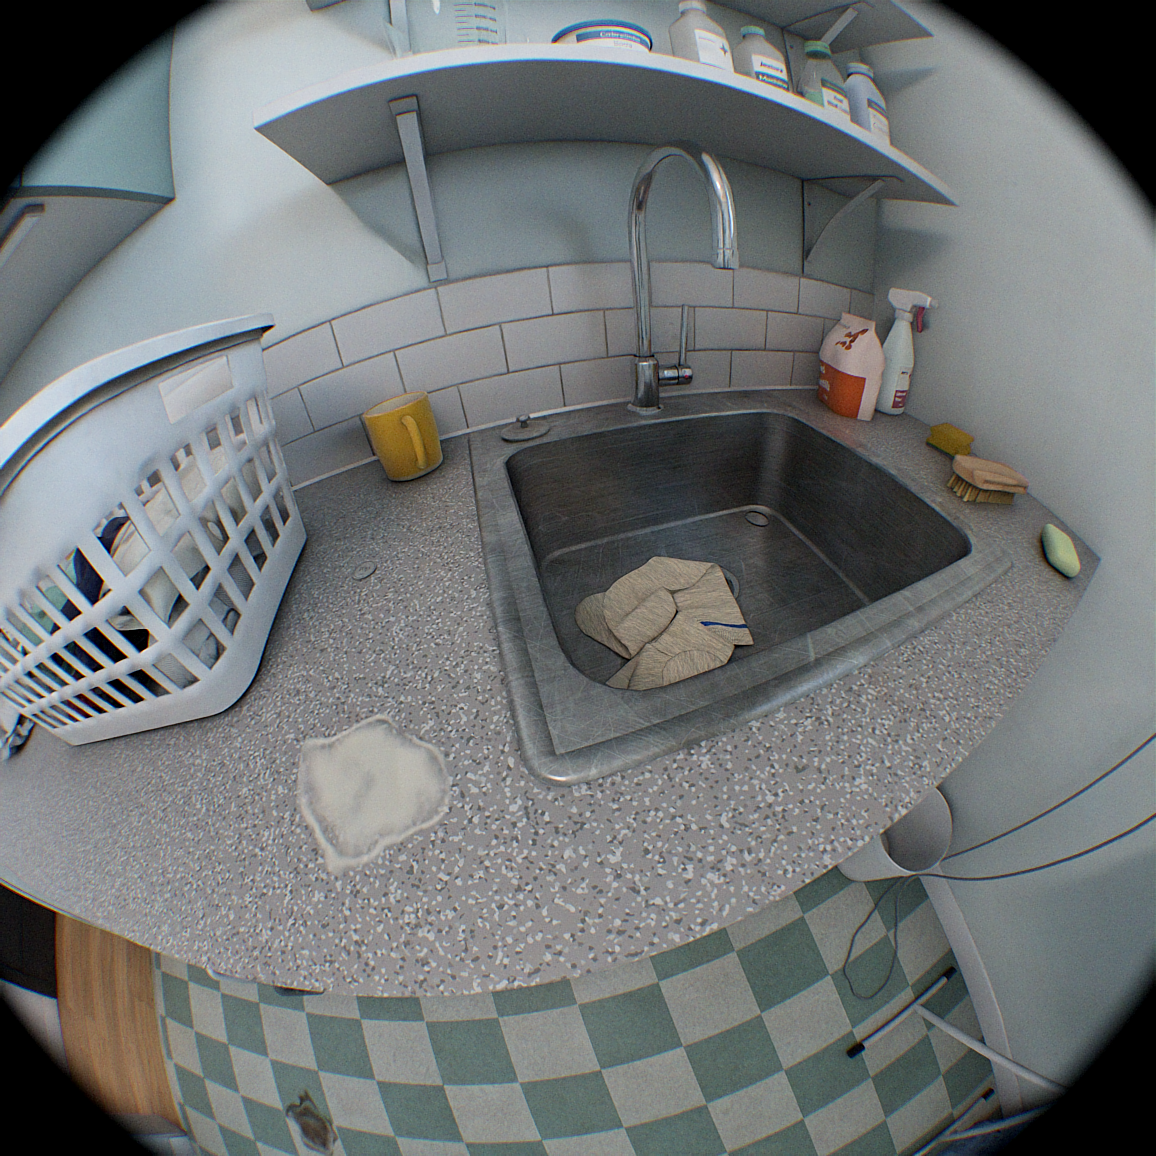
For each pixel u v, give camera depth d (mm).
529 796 177
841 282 479
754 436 544
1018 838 353
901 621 217
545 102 176
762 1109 289
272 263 288
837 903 667
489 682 229
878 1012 398
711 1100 347
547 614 260
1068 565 204
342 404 455
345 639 265
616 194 352
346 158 194
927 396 491
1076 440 219
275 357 372
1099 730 214
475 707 217
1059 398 224
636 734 193
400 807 174
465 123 197
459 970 116
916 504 340
